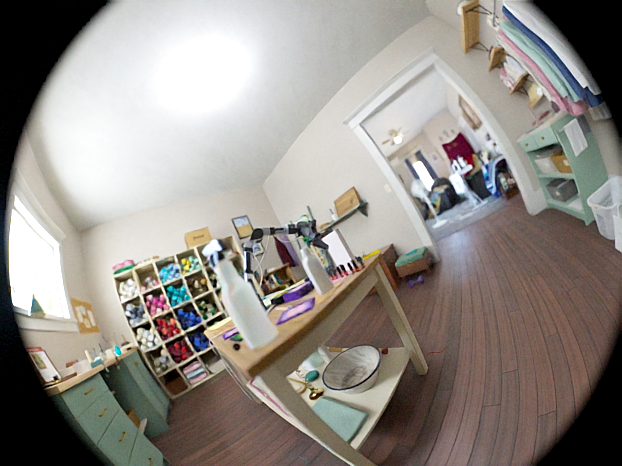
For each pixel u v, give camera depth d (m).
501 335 0.556
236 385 1.429
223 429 0.737
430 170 5.657
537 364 0.248
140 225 2.013
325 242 0.879
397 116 3.708
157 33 0.388
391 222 2.407
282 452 0.501
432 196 5.080
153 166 1.633
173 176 2.056
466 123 3.379
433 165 5.565
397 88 1.720
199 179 2.519
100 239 1.432
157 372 1.217
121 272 1.401
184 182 2.334
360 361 0.833
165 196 2.279
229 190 3.395
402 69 1.523
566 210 0.608
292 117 2.405
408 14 0.943
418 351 0.728
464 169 2.813
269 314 0.722
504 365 0.399
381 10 0.907
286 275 3.448
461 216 3.234
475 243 1.752
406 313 1.447
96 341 0.808
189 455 0.396
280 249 3.528
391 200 2.318
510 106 0.938
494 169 2.041
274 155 3.152
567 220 0.571
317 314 0.447
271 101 1.905
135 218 1.974
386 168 2.208
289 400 0.312
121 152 1.089
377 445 0.416
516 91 0.789
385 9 0.890
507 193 2.155
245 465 0.398
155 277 1.938
